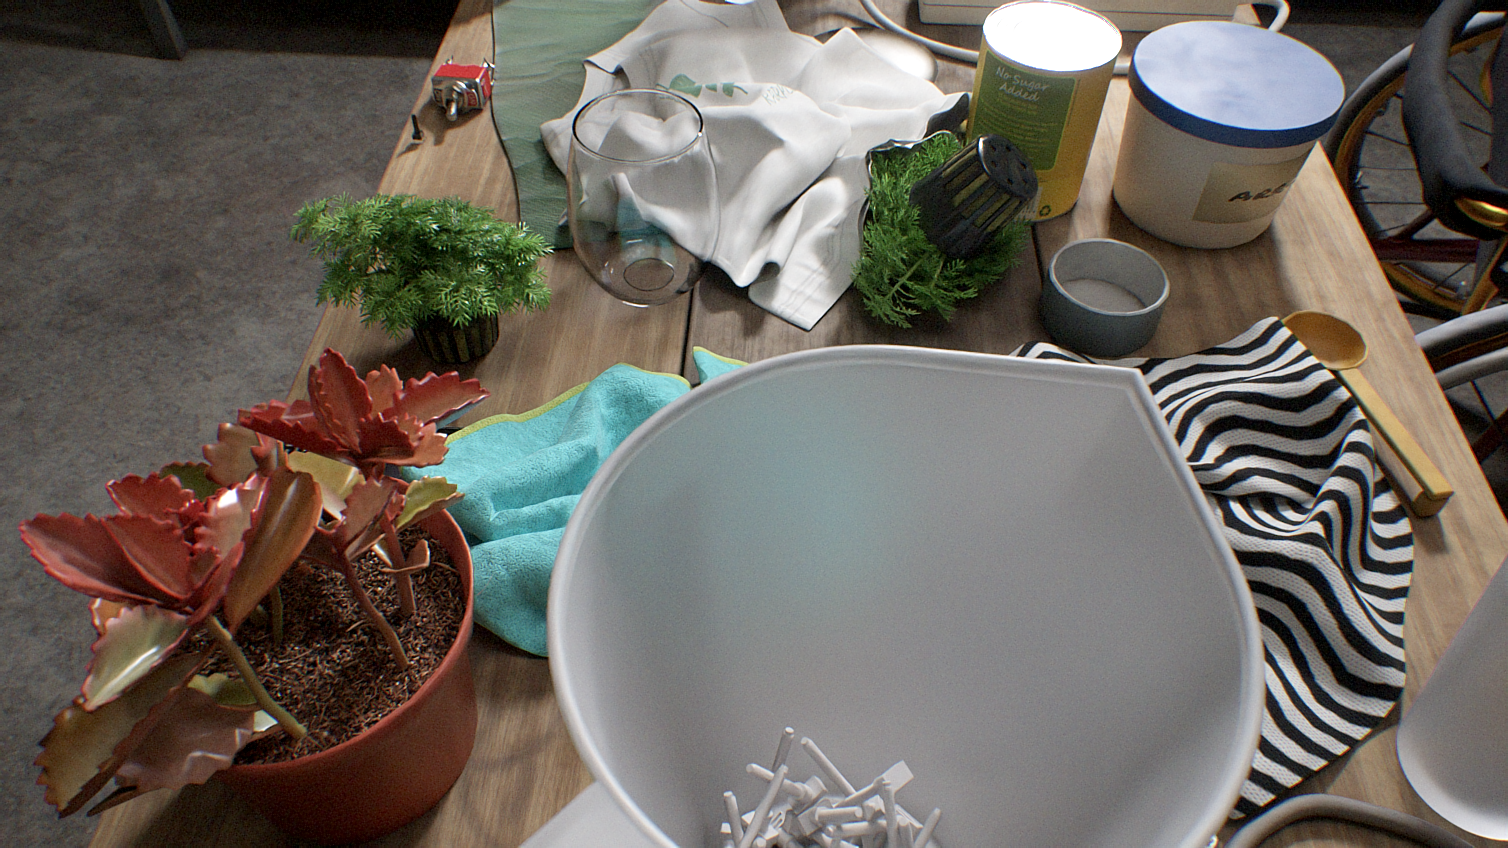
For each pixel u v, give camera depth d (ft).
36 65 7.157
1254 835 1.400
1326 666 1.578
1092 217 2.258
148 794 1.437
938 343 2.010
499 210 2.241
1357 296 2.113
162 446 5.086
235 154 6.563
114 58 7.227
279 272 5.883
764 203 2.111
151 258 5.940
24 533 0.981
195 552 1.034
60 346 5.495
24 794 4.007
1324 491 1.670
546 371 1.947
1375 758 1.498
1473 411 5.368
